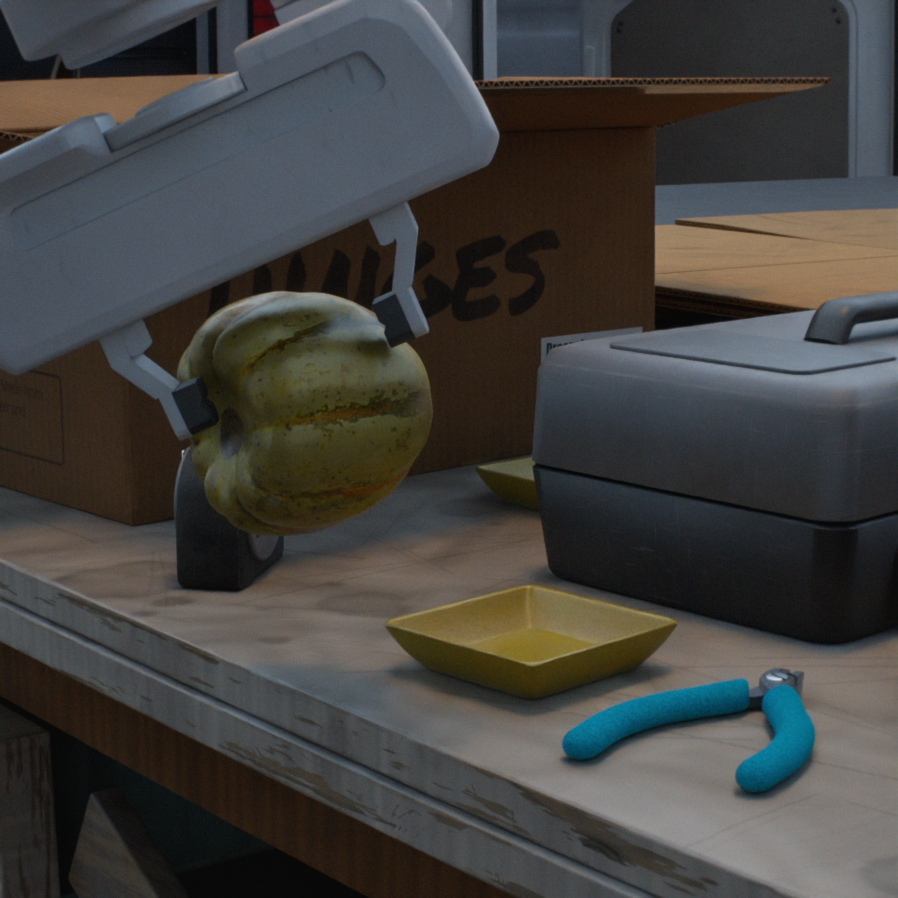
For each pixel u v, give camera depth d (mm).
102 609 936
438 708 784
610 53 4612
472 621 857
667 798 685
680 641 868
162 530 1081
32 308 735
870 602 860
